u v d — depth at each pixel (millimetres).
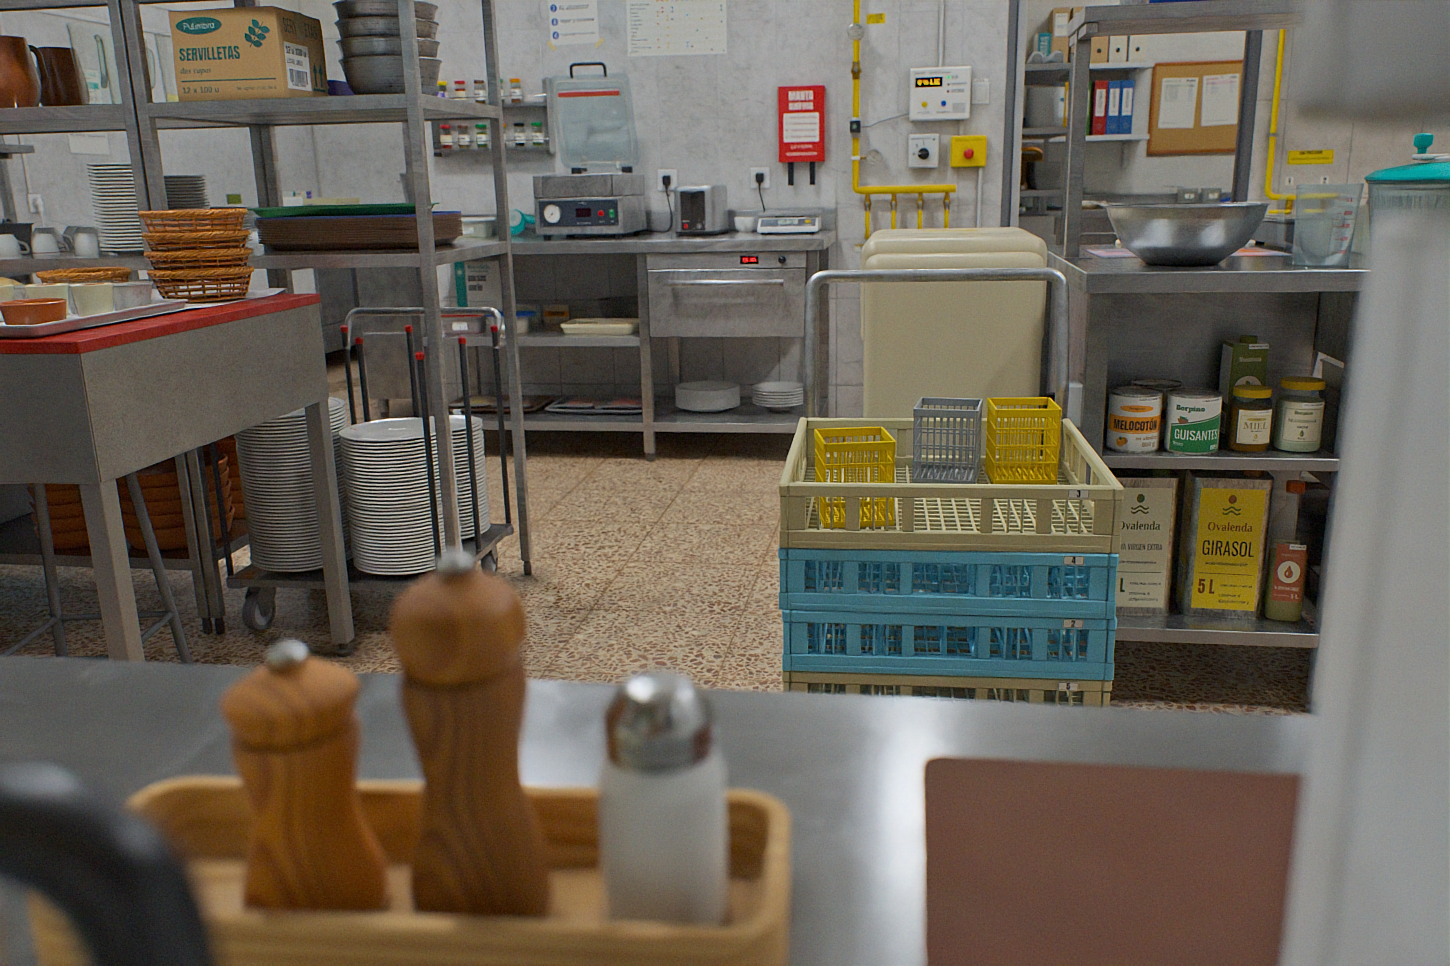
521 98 4984
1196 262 2272
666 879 402
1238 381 2365
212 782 486
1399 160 4515
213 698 647
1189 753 561
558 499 4127
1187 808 506
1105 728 588
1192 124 7317
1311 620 2868
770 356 5103
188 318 2138
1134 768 541
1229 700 2446
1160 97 7307
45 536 2341
